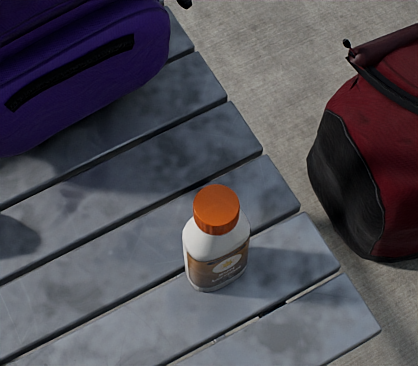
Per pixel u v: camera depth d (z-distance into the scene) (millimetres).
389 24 1649
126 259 722
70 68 674
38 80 664
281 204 746
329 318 698
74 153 770
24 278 714
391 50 1266
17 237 732
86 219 740
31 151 771
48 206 745
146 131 781
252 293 708
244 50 1618
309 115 1551
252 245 728
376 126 1223
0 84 653
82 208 745
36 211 743
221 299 706
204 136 778
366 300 1386
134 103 795
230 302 705
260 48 1620
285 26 1645
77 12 669
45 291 709
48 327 694
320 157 1366
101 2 679
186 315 699
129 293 709
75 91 705
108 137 778
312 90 1576
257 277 715
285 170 1498
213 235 604
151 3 701
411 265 1414
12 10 613
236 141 775
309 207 1465
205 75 809
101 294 708
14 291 709
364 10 1665
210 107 801
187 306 703
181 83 805
